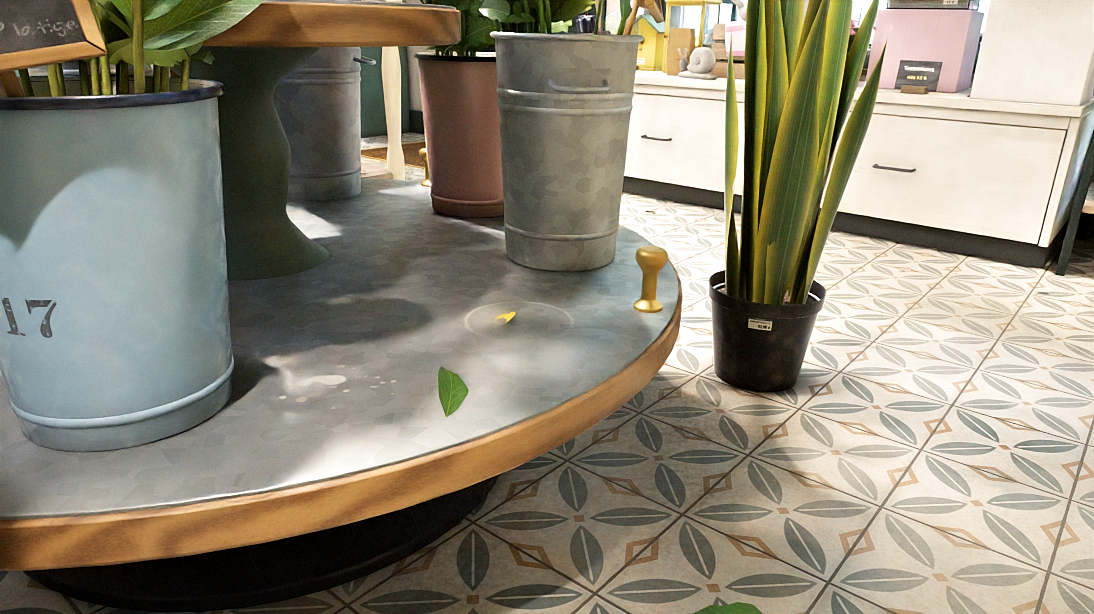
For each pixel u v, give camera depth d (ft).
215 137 1.944
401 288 3.140
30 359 1.805
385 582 2.890
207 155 1.901
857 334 5.365
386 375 2.366
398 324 2.766
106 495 1.744
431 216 4.314
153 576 2.768
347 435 2.019
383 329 2.718
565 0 3.429
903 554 3.113
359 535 2.993
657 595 2.857
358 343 2.596
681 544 3.142
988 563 3.071
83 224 1.692
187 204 1.852
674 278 3.345
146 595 2.712
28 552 1.683
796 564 3.040
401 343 2.604
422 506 3.186
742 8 8.861
